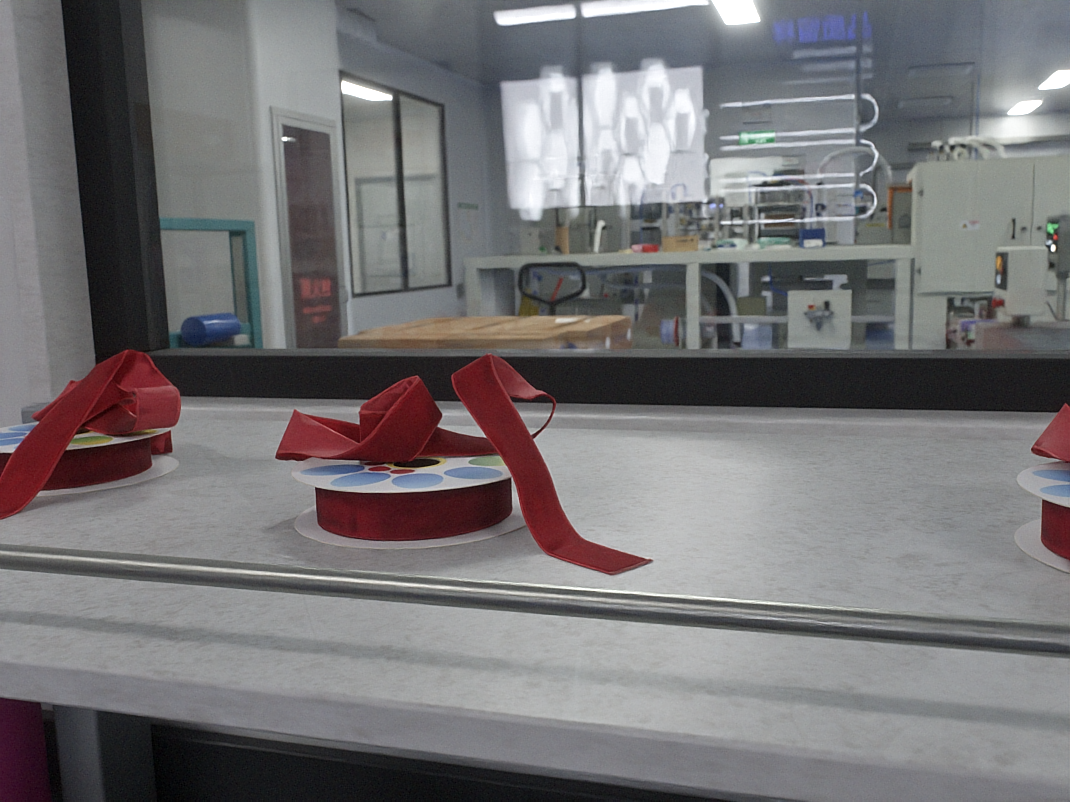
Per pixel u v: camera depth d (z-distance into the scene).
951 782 0.222
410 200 11.995
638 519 0.429
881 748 0.230
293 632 0.312
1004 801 0.219
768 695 0.259
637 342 7.590
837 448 0.564
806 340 6.361
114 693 0.289
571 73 9.793
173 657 0.295
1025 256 3.393
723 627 0.237
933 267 6.040
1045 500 0.371
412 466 0.455
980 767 0.221
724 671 0.274
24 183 0.773
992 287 5.961
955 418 0.619
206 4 5.108
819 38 8.457
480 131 10.419
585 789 0.699
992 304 3.507
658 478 0.504
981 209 5.914
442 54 8.668
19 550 0.299
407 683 0.272
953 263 6.004
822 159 9.538
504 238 10.593
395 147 8.614
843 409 0.664
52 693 0.296
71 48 0.801
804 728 0.241
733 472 0.513
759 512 0.435
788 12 7.468
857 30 8.180
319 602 0.338
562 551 0.383
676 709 0.252
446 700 0.261
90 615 0.332
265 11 5.172
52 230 0.794
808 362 0.668
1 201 0.787
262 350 0.834
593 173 10.208
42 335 0.790
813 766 0.230
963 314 6.885
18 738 0.721
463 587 0.256
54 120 0.794
